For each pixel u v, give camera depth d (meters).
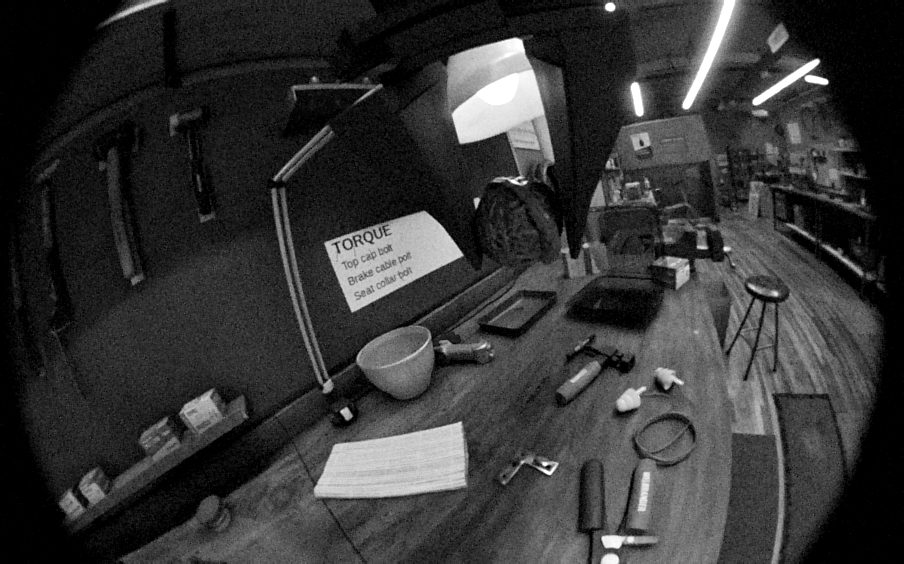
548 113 0.077
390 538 0.225
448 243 0.768
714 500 0.114
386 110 0.057
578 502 0.206
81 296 0.135
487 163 0.902
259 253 0.416
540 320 0.634
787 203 1.389
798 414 0.354
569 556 0.153
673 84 3.801
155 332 0.268
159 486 0.223
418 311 0.696
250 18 0.197
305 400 0.478
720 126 3.871
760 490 0.301
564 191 0.082
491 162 0.921
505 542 0.193
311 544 0.217
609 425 0.284
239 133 0.347
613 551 0.131
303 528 0.243
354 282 0.566
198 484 0.282
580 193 0.068
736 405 0.727
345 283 0.550
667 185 3.967
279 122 0.395
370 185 0.579
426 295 0.714
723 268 1.897
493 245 0.093
